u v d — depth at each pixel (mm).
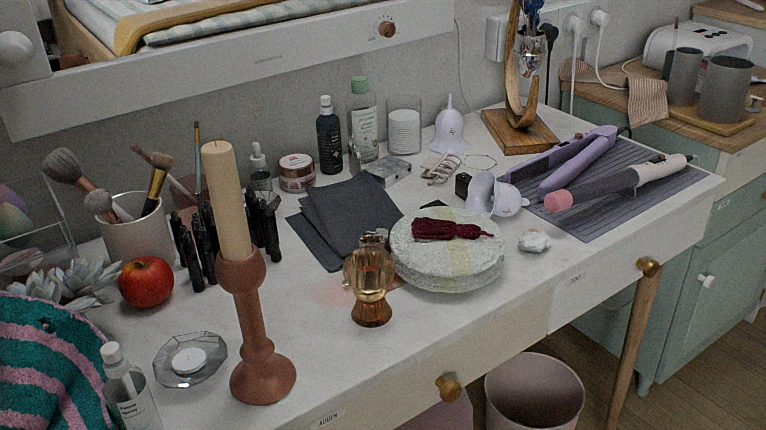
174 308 792
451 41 1211
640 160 1084
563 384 1379
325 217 949
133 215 874
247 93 1006
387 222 922
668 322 1406
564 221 928
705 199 1029
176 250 903
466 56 1252
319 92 1085
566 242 886
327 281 829
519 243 861
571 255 859
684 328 1423
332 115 1035
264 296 807
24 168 854
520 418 1495
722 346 1721
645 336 1479
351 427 718
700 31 1446
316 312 777
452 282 781
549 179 971
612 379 1637
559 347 1746
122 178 944
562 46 1412
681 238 1039
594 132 1111
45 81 782
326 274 842
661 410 1543
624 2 1476
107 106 841
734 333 1763
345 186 1035
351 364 700
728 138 1153
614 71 1478
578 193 892
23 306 599
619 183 937
